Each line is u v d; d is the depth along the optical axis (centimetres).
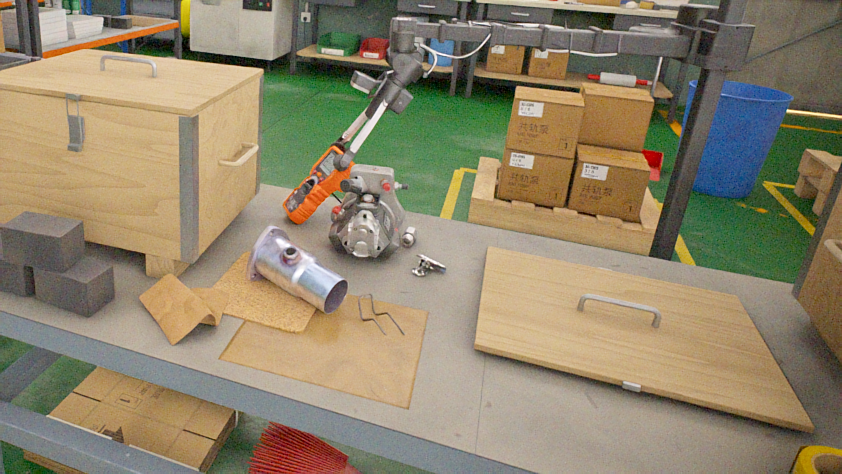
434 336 104.4
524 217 273.8
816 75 499.3
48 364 137.9
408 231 135.3
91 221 117.8
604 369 94.7
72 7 457.7
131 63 135.1
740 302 114.7
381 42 566.0
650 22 444.6
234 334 102.4
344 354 98.8
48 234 103.3
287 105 458.8
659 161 364.8
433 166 350.9
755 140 312.1
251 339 101.3
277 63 601.7
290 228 139.9
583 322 106.3
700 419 88.8
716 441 85.0
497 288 115.4
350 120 429.7
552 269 123.1
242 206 136.1
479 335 101.4
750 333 105.5
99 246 128.0
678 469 80.1
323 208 150.8
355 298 114.2
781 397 90.6
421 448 83.7
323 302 105.3
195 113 105.9
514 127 268.3
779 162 386.7
